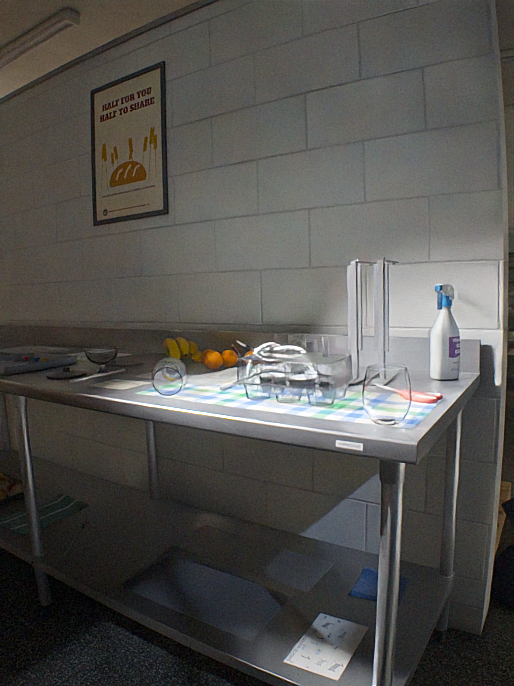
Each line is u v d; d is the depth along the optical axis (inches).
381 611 35.77
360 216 61.54
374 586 55.00
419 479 60.76
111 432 92.26
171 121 76.67
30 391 55.13
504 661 52.45
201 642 46.64
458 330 51.25
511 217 217.03
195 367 65.30
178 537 68.89
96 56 84.97
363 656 43.76
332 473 67.48
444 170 55.28
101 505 79.77
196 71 73.01
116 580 57.82
